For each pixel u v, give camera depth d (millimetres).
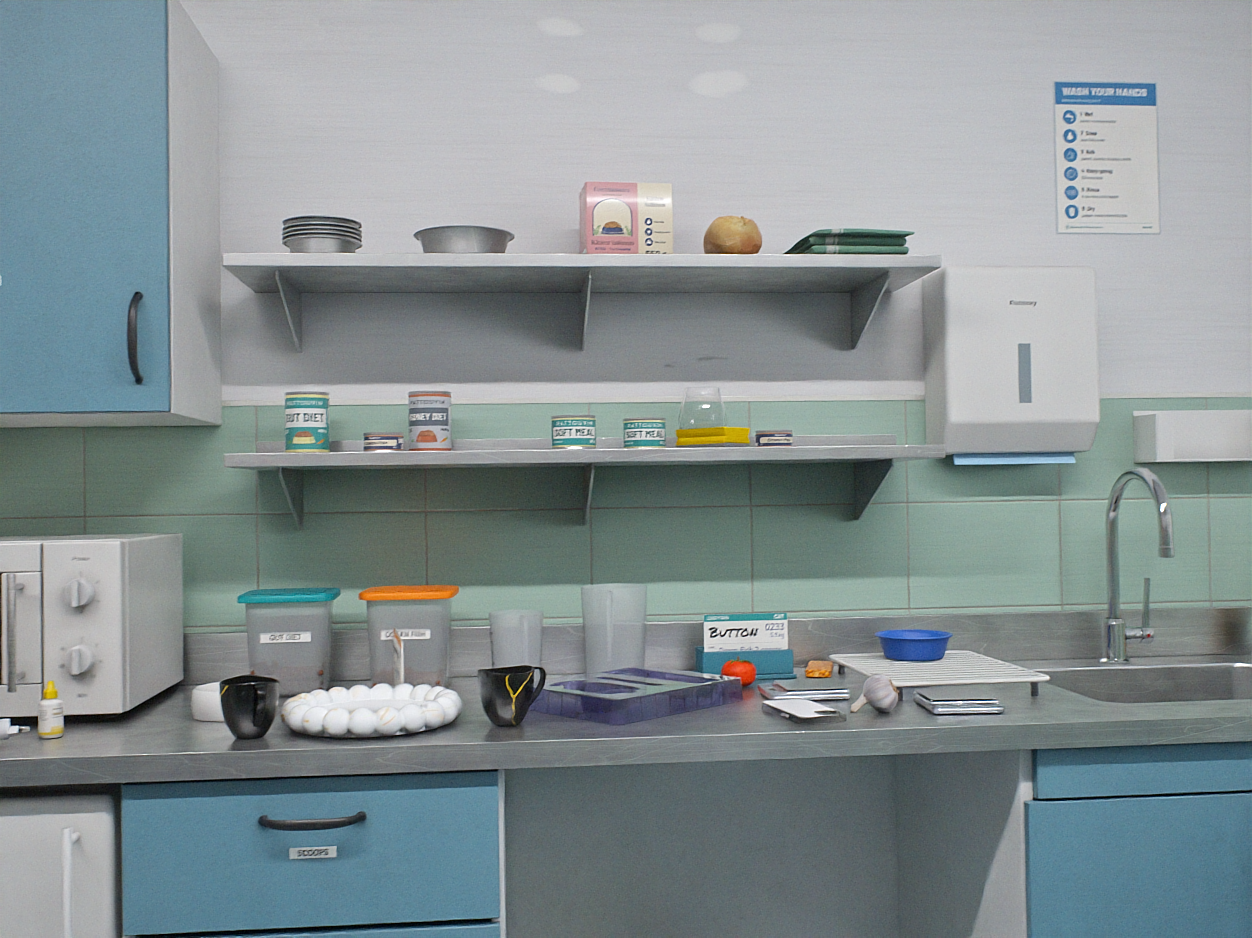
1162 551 2109
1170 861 1755
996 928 1849
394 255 2011
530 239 2300
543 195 2304
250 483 2242
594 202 2130
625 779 2272
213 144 2202
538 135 2305
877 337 2359
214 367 2186
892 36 2374
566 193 2308
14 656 1777
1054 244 2396
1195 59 2431
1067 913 1739
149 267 1891
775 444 2204
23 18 1881
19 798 1629
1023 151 2394
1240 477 2422
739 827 2290
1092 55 2411
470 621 2275
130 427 2224
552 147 2307
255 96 2257
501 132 2299
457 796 1662
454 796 1662
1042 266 2268
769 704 1845
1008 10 2397
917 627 2330
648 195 2146
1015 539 2376
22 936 1618
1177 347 2416
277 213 2257
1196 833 1760
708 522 2320
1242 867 1765
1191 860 1758
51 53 1883
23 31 1880
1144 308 2411
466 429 2281
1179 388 2414
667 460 2047
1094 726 1728
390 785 1654
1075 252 2400
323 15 2272
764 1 2351
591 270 2075
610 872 2266
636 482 2309
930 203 2374
